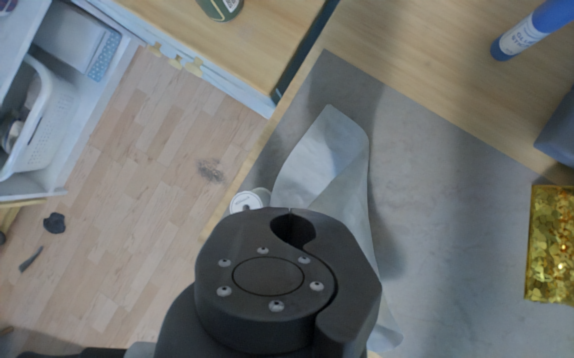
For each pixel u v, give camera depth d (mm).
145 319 1333
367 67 303
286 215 166
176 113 1276
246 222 138
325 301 85
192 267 1295
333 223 147
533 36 237
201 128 1264
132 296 1336
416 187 301
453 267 299
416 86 298
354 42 304
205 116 1260
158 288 1319
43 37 1150
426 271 303
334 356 73
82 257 1360
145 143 1299
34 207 1381
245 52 419
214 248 111
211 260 103
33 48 1229
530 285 285
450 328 302
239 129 1244
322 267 103
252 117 1235
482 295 297
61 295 1381
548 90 283
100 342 1366
